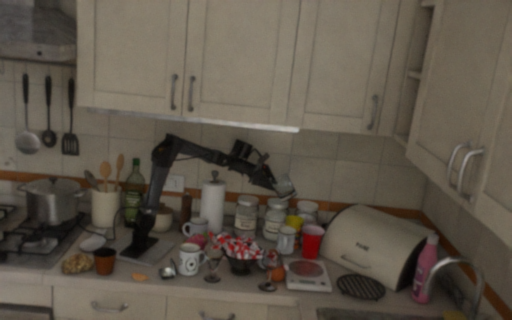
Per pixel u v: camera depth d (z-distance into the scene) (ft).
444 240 6.552
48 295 5.744
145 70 5.816
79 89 5.847
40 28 5.472
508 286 4.948
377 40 5.713
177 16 5.622
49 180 6.692
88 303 5.777
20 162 7.226
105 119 7.055
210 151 6.398
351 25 5.689
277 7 5.627
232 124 6.173
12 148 7.165
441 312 5.706
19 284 5.700
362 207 7.102
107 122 7.068
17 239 6.306
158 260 6.174
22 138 6.919
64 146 6.938
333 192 7.392
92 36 5.677
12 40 5.215
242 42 5.734
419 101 4.853
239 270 6.057
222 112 5.938
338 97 5.923
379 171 7.305
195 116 5.949
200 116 5.950
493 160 3.372
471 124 3.694
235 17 5.655
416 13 5.616
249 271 6.111
